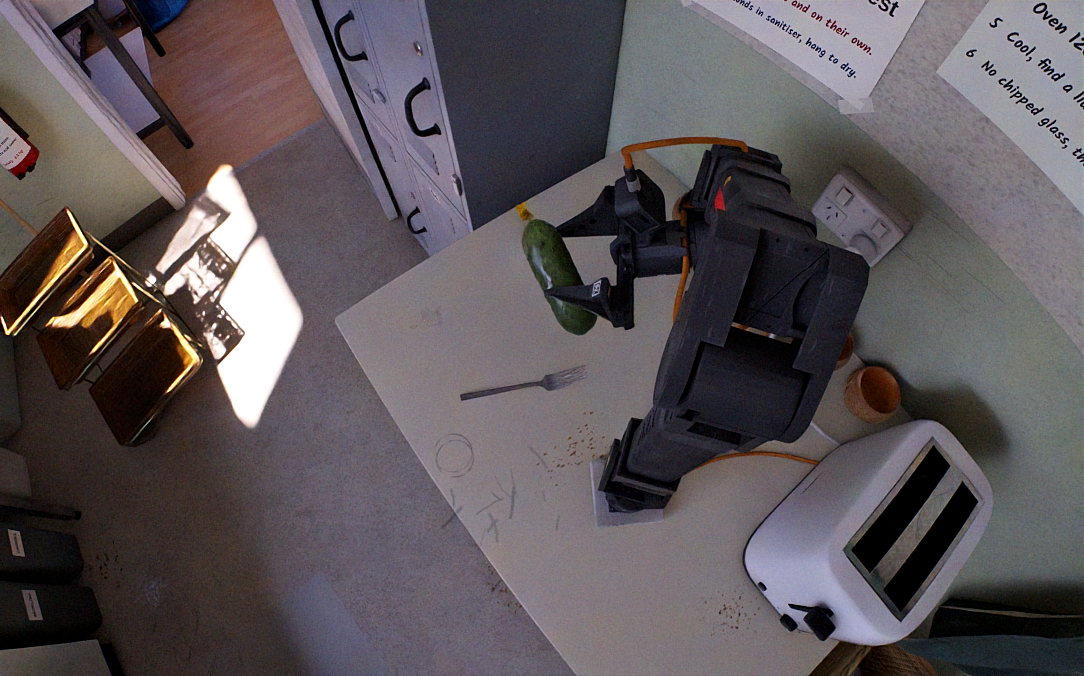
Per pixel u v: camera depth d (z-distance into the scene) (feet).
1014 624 1.870
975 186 1.314
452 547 4.131
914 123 1.382
